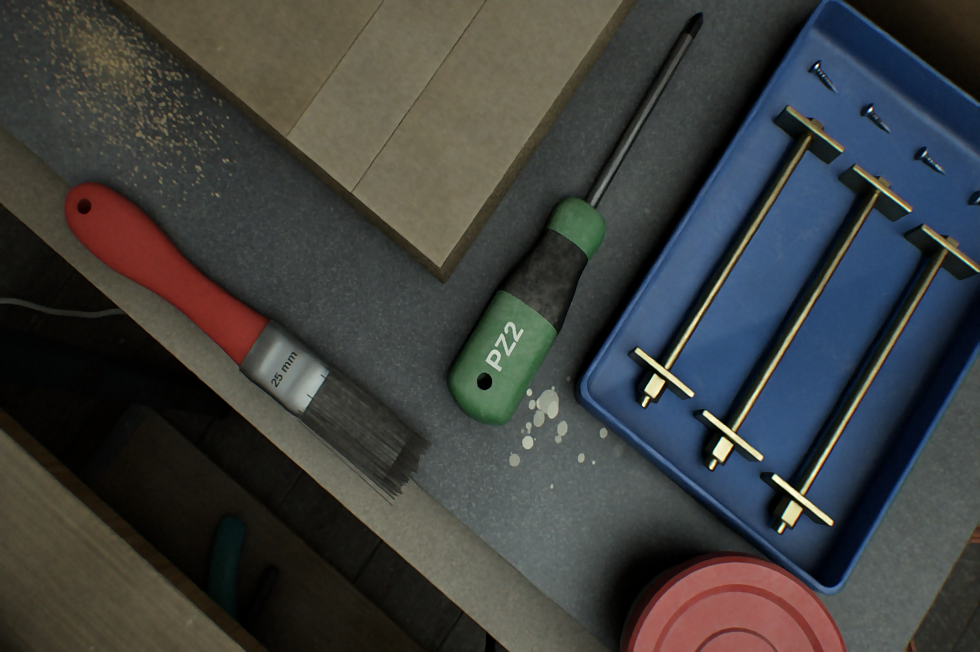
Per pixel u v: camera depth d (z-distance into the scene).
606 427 0.416
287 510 1.197
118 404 1.214
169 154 0.432
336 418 0.400
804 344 0.416
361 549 1.190
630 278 0.424
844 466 0.410
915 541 0.409
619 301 0.423
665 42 0.438
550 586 0.407
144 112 0.434
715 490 0.408
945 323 0.417
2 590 0.384
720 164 0.400
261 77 0.397
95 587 0.384
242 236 0.427
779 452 0.410
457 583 0.445
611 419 0.387
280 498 1.198
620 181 0.430
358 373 0.419
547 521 0.411
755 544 0.394
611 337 0.391
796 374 0.415
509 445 0.415
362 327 0.422
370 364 0.420
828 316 0.418
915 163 0.427
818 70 0.428
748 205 0.424
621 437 0.407
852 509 0.406
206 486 0.943
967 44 0.404
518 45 0.398
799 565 0.404
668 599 0.345
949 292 0.419
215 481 0.944
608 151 0.432
